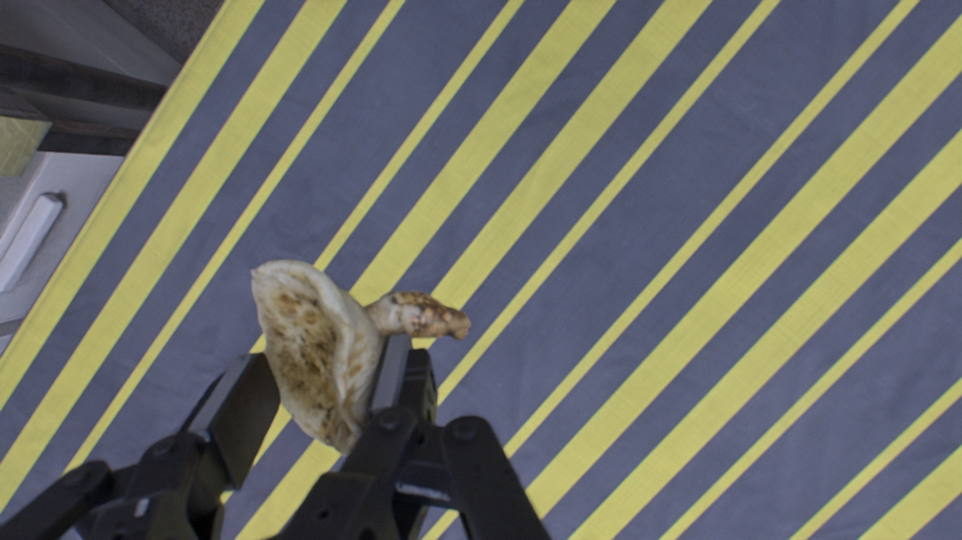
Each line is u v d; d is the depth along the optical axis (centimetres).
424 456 13.0
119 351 56.4
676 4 45.7
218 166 52.4
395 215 50.9
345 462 12.5
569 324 50.3
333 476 11.5
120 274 55.2
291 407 18.6
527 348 51.1
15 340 57.7
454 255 50.8
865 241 46.3
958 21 43.3
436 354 52.3
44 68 59.4
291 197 51.9
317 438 18.3
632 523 52.1
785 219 46.8
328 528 10.3
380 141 50.2
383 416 13.5
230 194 52.6
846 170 45.8
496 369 51.7
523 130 48.5
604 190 48.4
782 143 46.1
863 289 46.8
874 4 43.9
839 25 44.4
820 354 48.0
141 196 53.8
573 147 48.2
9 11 82.7
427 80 49.0
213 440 14.6
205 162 52.5
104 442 58.0
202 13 131.5
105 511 11.6
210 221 53.3
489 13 47.6
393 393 14.6
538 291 50.3
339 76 49.9
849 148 45.5
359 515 10.8
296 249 52.6
